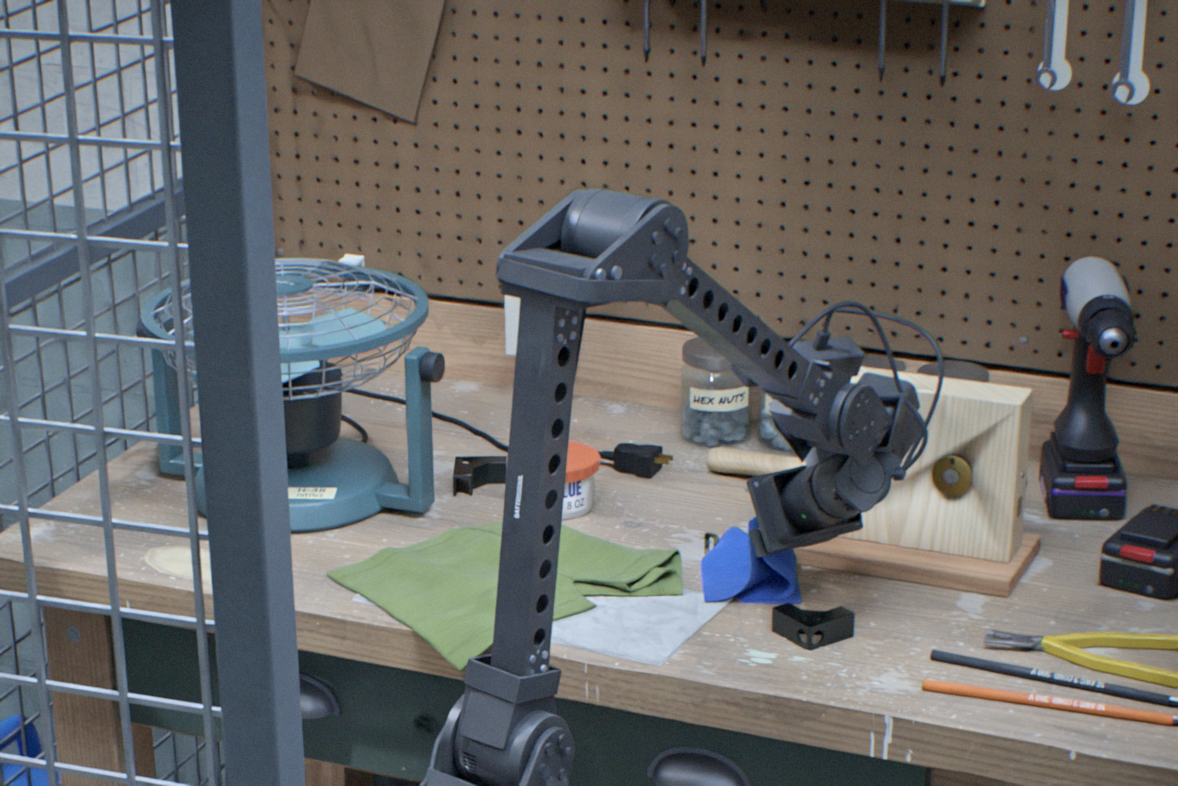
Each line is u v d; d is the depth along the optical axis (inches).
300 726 54.77
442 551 102.34
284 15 116.30
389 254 119.16
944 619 96.13
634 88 110.40
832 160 108.85
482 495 108.16
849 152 107.38
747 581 97.65
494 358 119.23
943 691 90.77
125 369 129.73
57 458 134.05
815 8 105.40
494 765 79.78
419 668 97.70
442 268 118.25
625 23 109.47
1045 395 108.25
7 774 128.05
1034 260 105.84
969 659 92.41
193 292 49.81
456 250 117.54
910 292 108.81
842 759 93.74
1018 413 95.81
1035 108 103.15
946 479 97.95
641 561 100.23
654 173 111.66
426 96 114.90
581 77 111.26
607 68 110.55
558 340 75.74
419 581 99.96
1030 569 99.79
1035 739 87.68
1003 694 89.97
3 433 134.94
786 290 111.26
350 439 110.97
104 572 102.66
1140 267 104.95
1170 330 104.54
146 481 110.89
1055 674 91.05
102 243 50.93
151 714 107.39
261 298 49.94
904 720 89.50
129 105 123.05
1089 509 103.35
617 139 111.75
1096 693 90.49
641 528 104.52
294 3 115.82
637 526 104.71
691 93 109.35
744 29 107.12
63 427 53.18
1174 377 105.30
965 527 98.68
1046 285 106.06
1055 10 101.11
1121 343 97.15
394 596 98.90
